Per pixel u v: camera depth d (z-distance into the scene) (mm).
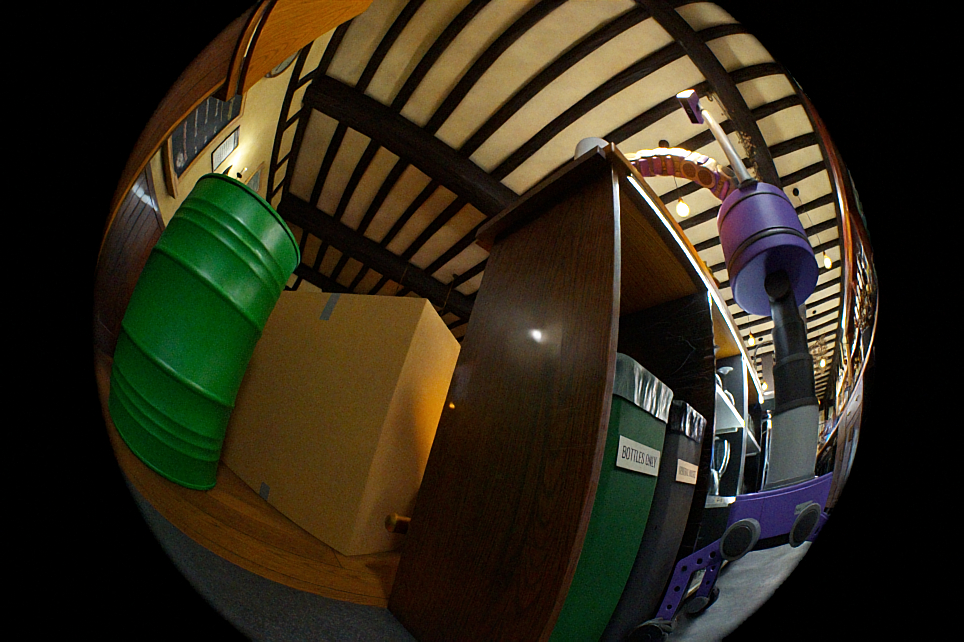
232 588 236
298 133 2660
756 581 476
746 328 3822
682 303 926
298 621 272
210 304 653
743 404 998
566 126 2343
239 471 985
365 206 3864
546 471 408
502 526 413
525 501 407
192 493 500
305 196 3862
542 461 423
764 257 589
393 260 4610
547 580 304
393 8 1505
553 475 395
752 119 1366
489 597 347
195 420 592
